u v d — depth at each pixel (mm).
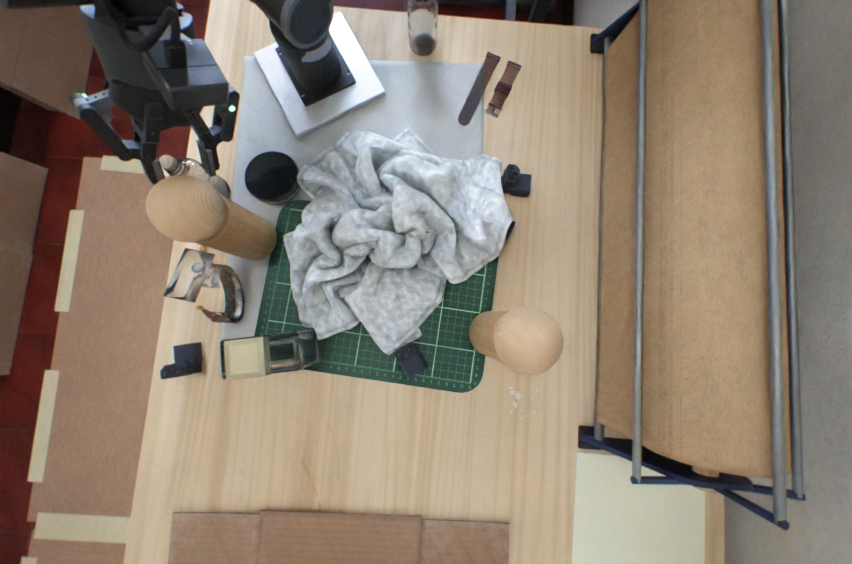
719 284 335
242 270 491
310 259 460
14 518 1146
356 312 459
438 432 474
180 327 482
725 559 498
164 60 264
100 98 323
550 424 477
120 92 323
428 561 449
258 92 519
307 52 435
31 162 1269
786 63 396
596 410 461
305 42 405
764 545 445
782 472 295
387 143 472
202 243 386
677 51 384
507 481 469
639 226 383
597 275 499
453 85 525
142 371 1197
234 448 467
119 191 1261
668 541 462
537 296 495
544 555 460
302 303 462
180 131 1290
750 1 360
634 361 371
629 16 480
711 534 466
